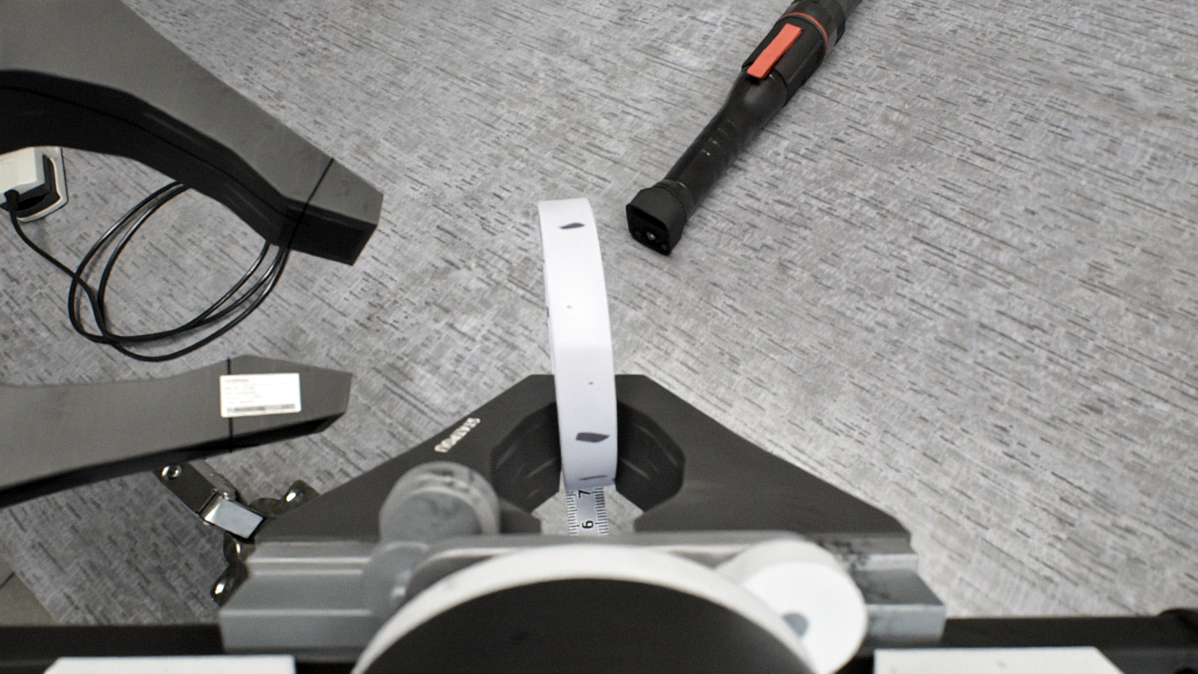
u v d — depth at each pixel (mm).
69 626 78
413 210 354
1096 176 303
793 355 285
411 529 69
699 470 106
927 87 341
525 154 361
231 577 263
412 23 427
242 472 298
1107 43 337
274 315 335
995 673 71
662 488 126
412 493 78
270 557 81
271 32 444
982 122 326
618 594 51
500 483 118
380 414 301
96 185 400
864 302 291
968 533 243
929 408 266
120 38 114
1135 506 239
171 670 71
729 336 293
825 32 328
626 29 395
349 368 315
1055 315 276
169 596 276
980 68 342
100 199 394
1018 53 343
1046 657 74
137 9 481
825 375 279
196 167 129
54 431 92
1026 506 244
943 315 283
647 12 399
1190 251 280
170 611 273
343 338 323
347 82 410
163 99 115
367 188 135
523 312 315
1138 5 346
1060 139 315
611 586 52
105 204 391
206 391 106
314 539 84
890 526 88
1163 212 290
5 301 367
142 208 385
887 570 82
